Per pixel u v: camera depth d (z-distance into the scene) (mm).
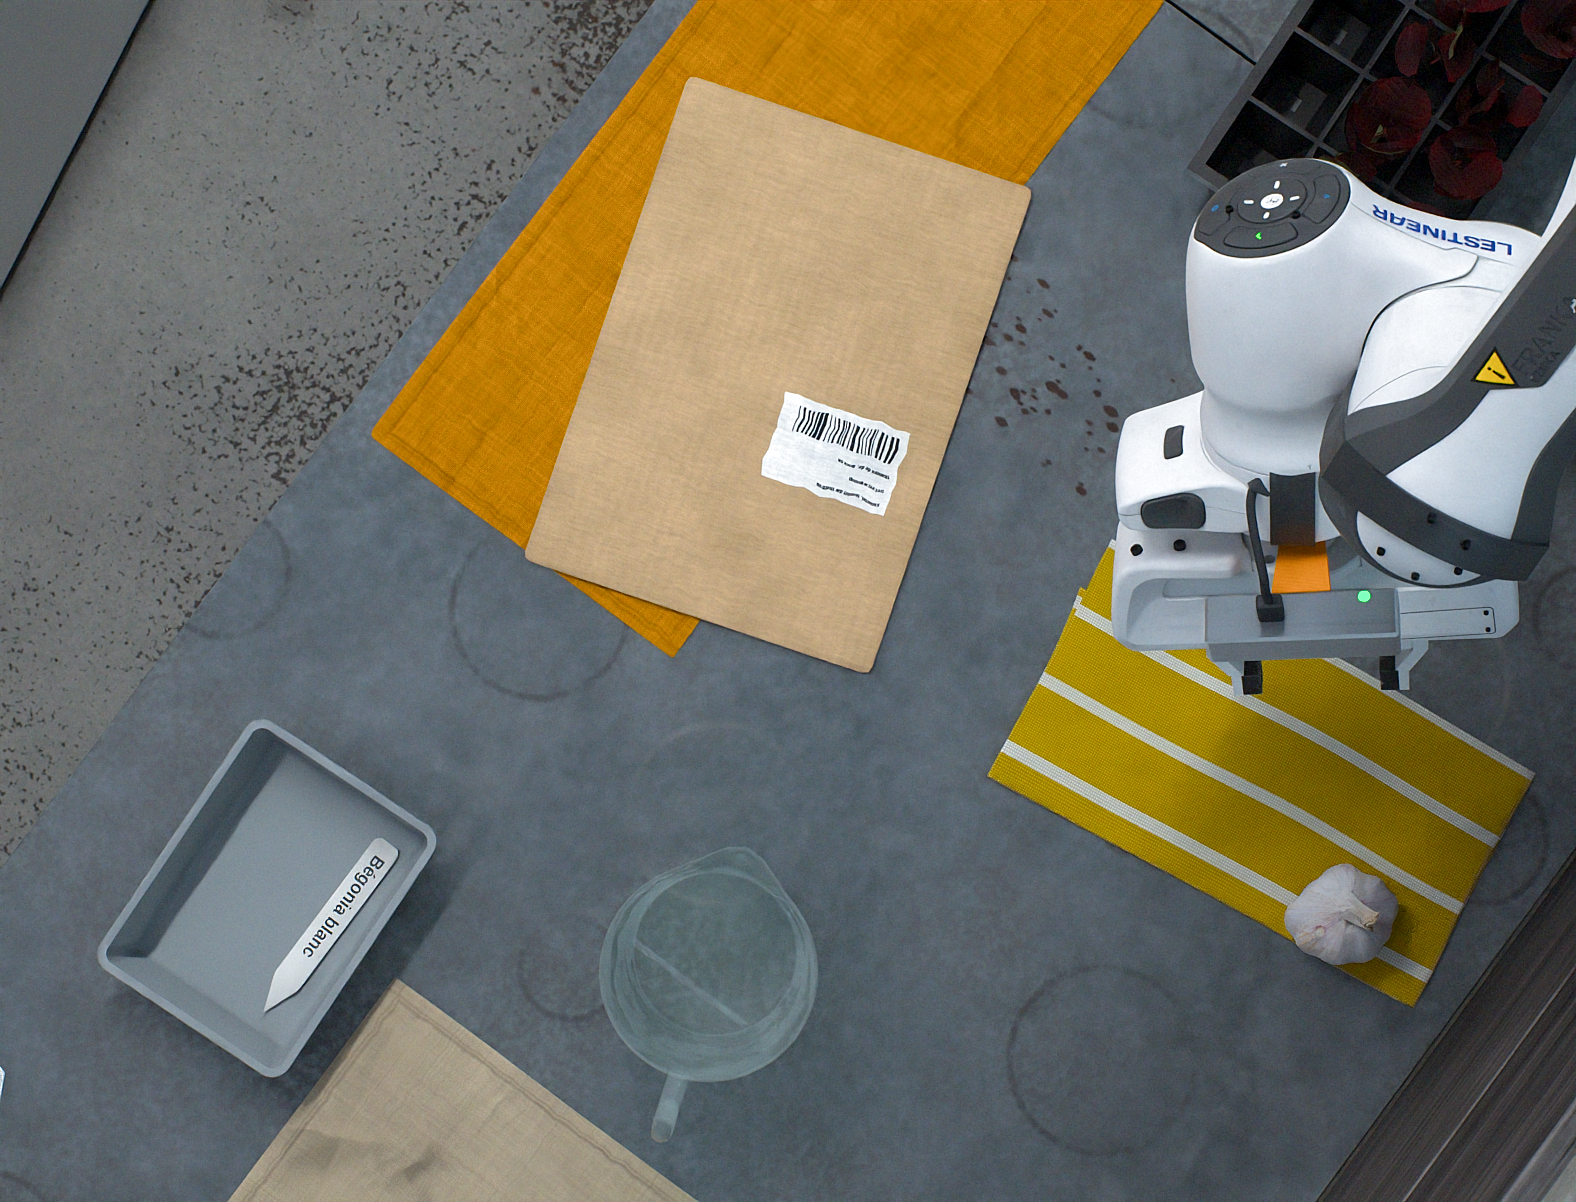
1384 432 1291
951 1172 1750
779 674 1762
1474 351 1252
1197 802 1756
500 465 1765
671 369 1764
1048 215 1772
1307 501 1430
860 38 1775
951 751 1760
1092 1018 1754
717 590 1759
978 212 1767
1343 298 1356
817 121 1770
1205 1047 1753
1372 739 1757
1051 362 1769
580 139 1774
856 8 1776
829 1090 1752
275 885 1755
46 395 2671
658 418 1763
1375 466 1296
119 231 2677
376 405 1768
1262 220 1351
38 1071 1753
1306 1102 1752
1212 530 1466
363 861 1752
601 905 1756
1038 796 1757
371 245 2677
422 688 1761
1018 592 1763
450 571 1764
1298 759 1757
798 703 1761
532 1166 1750
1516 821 1758
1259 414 1400
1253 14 1777
